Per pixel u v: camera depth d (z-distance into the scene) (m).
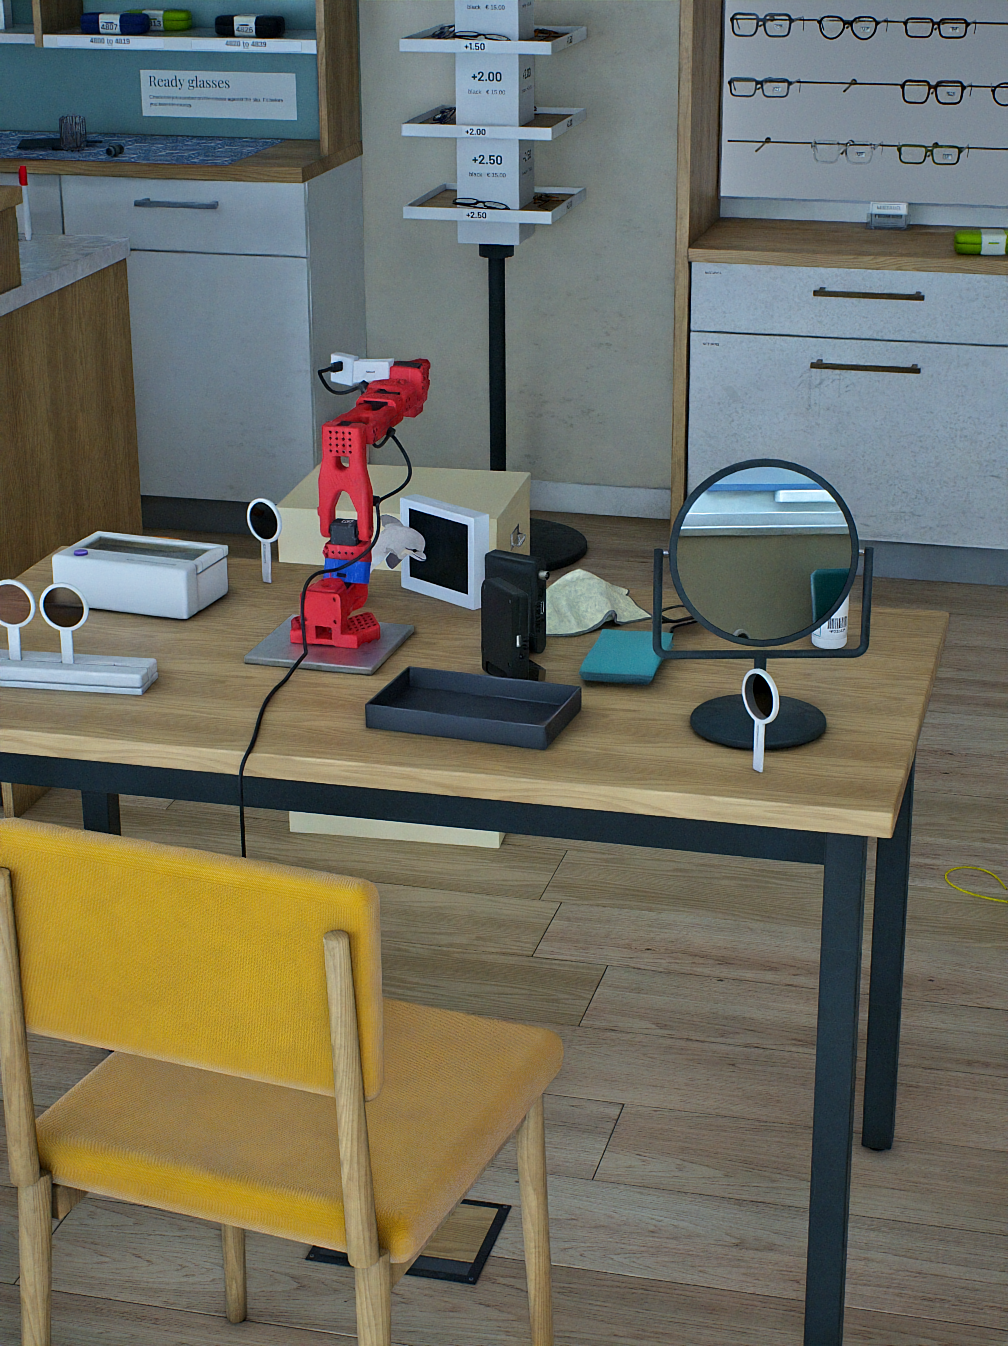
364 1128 2.216
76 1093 2.506
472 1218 3.126
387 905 3.997
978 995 3.690
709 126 5.499
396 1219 2.292
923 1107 3.384
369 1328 2.298
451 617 3.045
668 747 2.637
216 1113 2.467
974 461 5.394
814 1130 2.635
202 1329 2.914
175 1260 3.049
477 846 4.214
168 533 5.951
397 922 3.938
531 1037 2.611
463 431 6.099
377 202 5.953
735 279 5.391
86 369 4.460
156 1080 2.530
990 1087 3.434
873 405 5.409
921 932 3.891
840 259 5.287
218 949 2.220
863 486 5.477
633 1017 3.633
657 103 5.699
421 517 3.106
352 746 2.646
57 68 6.026
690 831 2.758
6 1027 2.328
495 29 5.313
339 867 4.137
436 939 3.880
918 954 3.819
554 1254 3.056
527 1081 2.542
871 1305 2.950
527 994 3.704
